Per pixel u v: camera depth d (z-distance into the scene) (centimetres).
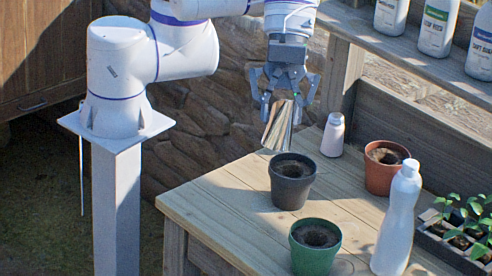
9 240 317.6
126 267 267.2
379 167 203.9
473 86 183.2
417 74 189.4
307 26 164.5
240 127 287.8
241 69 277.8
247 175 213.2
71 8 304.9
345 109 229.0
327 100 229.6
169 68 232.0
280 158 204.5
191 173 318.0
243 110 286.3
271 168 201.2
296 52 157.2
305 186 198.1
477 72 184.7
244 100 284.2
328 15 207.5
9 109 305.3
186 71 235.1
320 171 217.1
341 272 185.4
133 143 234.5
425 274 186.6
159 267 313.2
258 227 196.4
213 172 213.1
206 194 205.4
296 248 177.2
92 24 228.3
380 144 212.4
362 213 203.7
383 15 198.7
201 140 307.2
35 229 324.3
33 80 307.3
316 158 221.9
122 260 264.0
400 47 196.0
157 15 228.2
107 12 322.5
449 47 192.5
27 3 290.4
